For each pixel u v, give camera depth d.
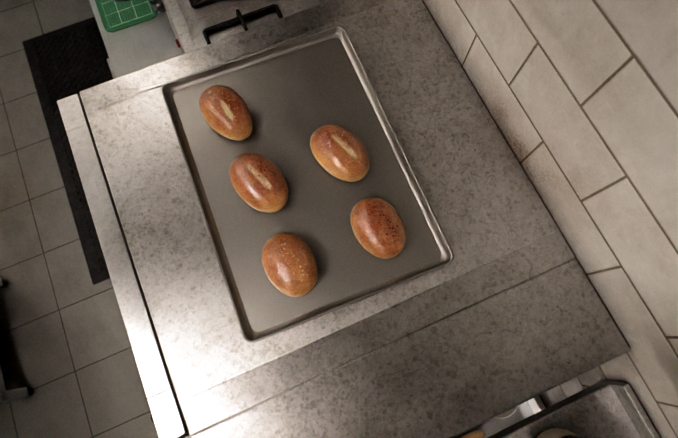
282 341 0.625
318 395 0.606
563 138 0.578
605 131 0.504
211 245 0.663
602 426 0.677
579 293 0.642
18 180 2.202
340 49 0.753
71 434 1.888
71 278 2.069
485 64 0.680
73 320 2.017
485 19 0.633
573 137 0.559
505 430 0.693
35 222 2.143
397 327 0.630
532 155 0.661
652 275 0.527
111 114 0.723
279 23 0.770
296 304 0.637
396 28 0.767
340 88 0.733
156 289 0.646
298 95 0.729
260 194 0.638
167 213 0.677
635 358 0.626
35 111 2.306
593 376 0.760
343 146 0.652
